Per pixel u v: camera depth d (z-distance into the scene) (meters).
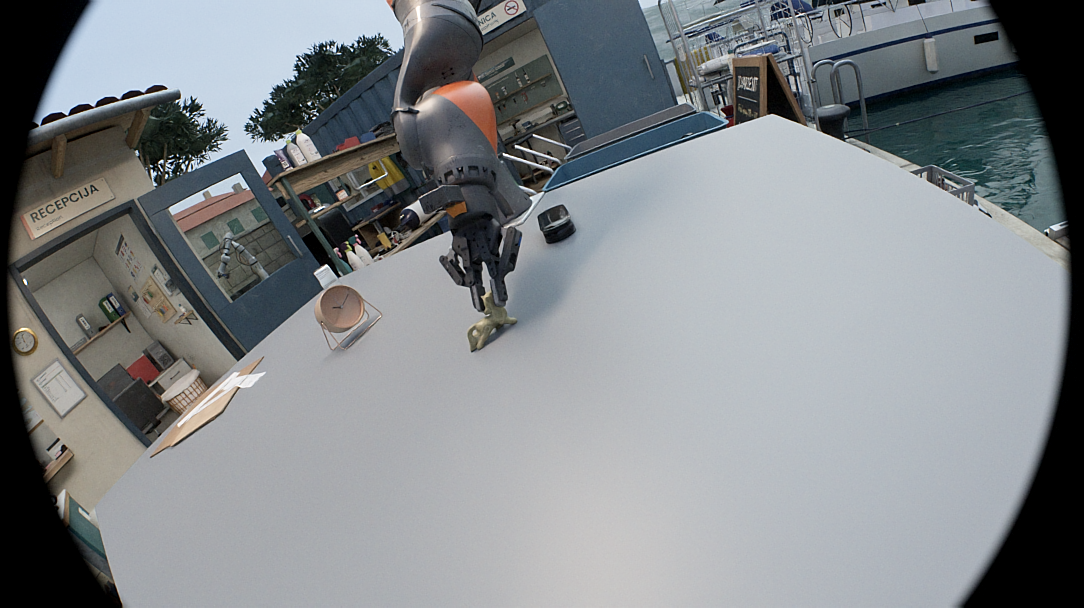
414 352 0.559
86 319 2.848
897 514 0.132
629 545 0.194
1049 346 0.130
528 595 0.189
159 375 3.232
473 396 0.394
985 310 0.182
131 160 2.002
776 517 0.168
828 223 0.368
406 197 4.890
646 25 2.922
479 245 0.484
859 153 0.472
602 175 1.041
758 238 0.411
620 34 3.059
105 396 1.601
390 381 0.510
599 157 2.137
